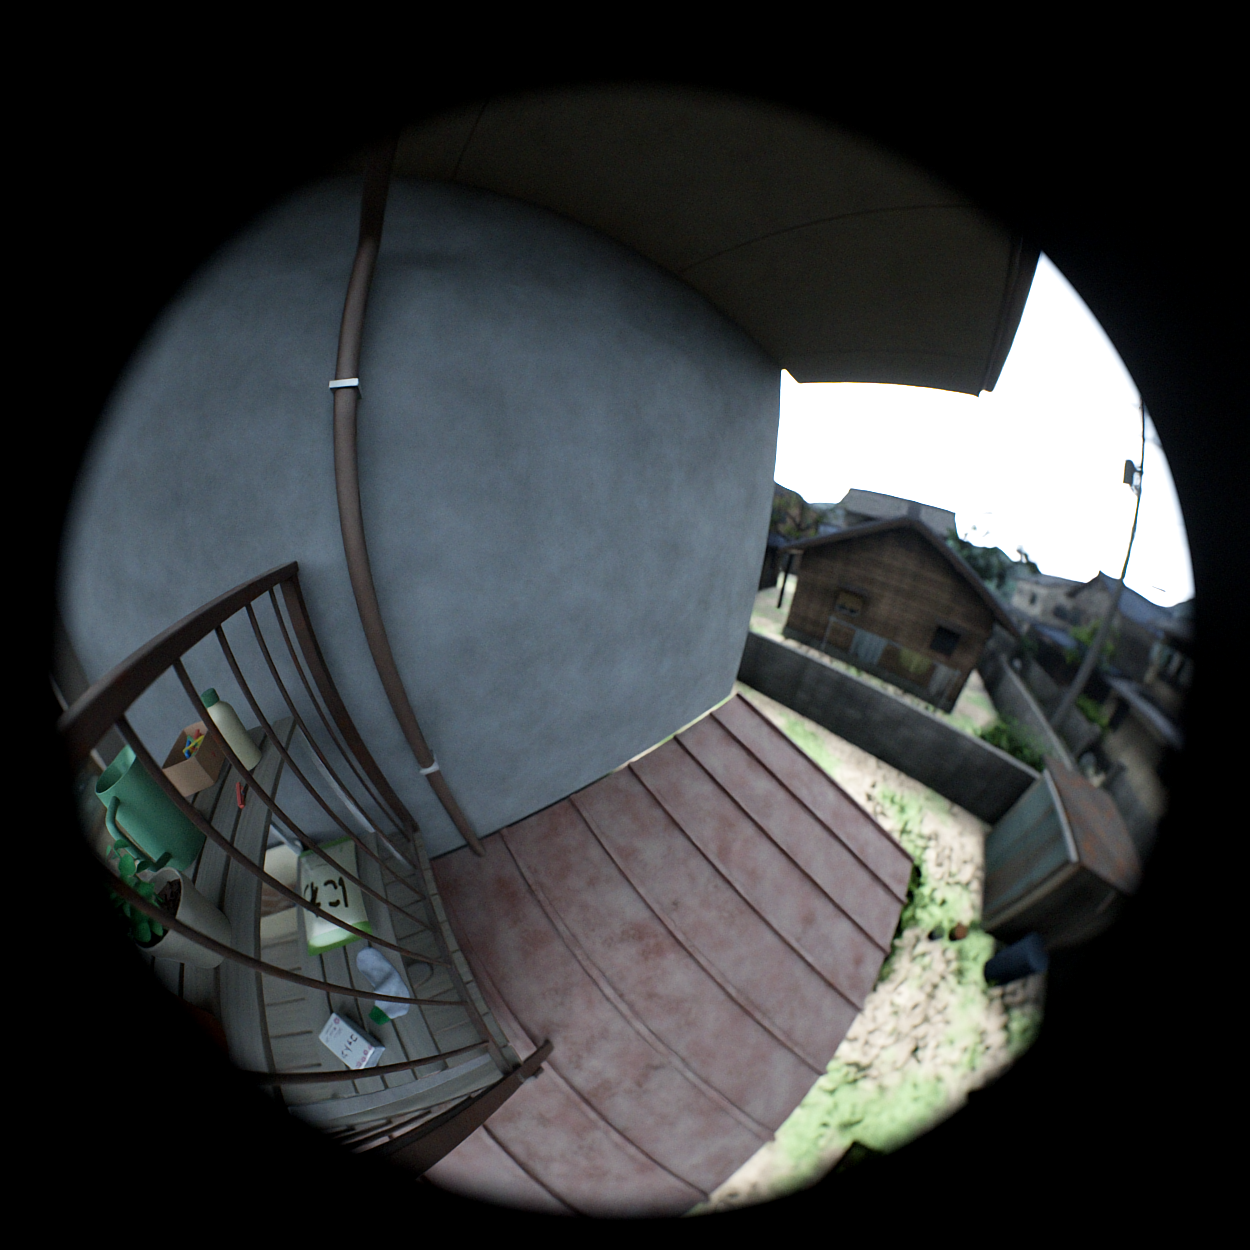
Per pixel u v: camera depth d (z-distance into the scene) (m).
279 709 0.492
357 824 0.742
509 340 0.526
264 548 0.372
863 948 0.843
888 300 0.390
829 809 1.648
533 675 1.057
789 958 0.873
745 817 1.561
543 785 1.331
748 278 0.574
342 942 0.296
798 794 1.696
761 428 1.337
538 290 0.474
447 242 0.256
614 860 1.238
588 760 1.478
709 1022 0.637
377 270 0.216
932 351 0.506
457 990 0.391
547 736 1.222
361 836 0.582
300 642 0.479
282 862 0.482
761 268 0.499
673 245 0.468
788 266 0.446
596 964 0.842
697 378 0.946
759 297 0.673
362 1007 0.196
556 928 0.946
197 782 0.167
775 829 1.508
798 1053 0.425
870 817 1.572
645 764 1.764
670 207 0.295
